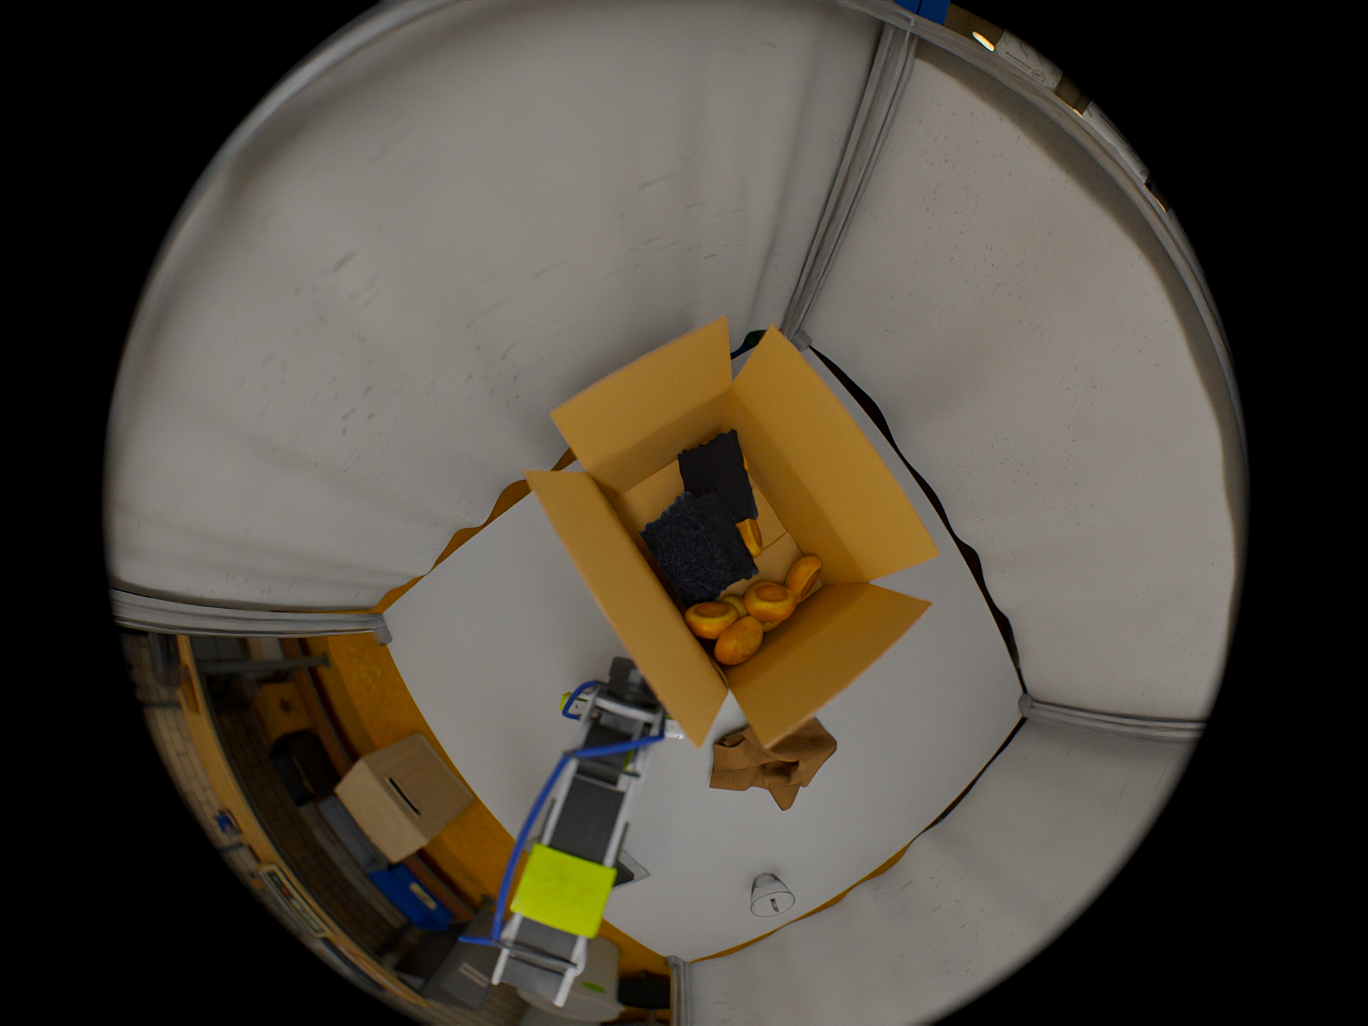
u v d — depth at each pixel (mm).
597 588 311
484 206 187
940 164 213
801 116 221
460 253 212
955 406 441
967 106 118
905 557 345
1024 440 352
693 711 304
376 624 513
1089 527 287
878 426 831
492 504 588
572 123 157
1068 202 107
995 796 375
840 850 444
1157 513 151
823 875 429
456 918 665
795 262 494
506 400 396
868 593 386
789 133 238
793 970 245
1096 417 218
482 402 361
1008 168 145
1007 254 231
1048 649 427
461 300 251
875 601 364
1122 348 139
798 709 289
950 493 560
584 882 175
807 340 639
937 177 232
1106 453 218
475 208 184
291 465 221
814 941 310
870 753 496
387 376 255
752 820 473
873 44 112
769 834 464
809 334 646
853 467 361
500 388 374
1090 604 299
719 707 341
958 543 764
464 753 494
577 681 533
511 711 518
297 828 509
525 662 538
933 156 211
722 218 342
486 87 98
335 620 414
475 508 542
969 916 154
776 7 80
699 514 493
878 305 471
